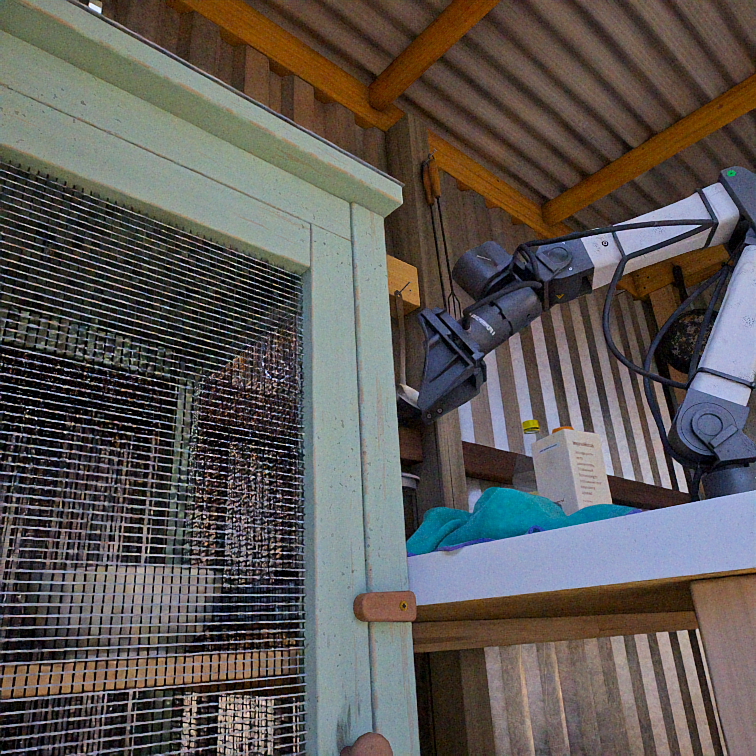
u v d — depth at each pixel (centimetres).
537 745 126.2
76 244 61.6
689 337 215.4
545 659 133.8
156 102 46.2
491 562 43.8
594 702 143.9
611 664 149.3
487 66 159.5
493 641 106.8
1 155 37.9
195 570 46.8
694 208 74.8
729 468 63.5
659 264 236.0
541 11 144.1
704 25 148.5
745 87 162.0
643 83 165.0
